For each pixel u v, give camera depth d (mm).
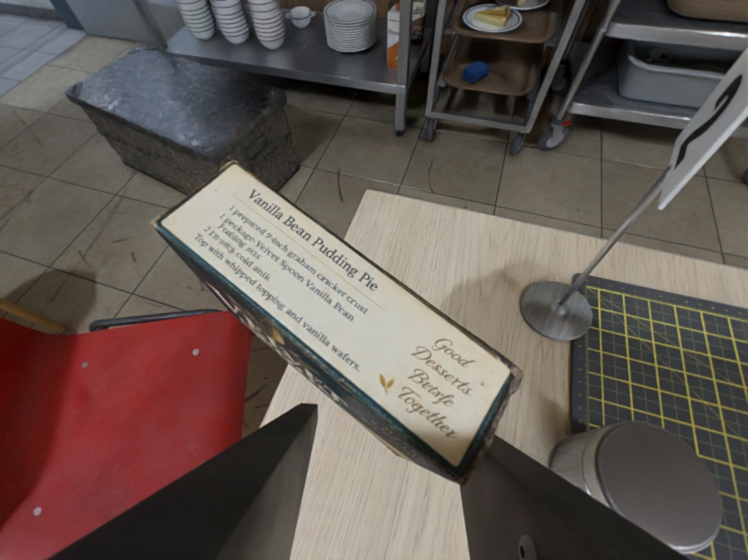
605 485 233
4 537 539
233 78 1372
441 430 86
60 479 586
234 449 80
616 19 1142
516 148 1498
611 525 62
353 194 1500
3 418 600
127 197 1556
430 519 297
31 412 629
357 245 448
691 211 1369
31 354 657
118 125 1356
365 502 305
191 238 100
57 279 1343
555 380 351
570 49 1617
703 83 1240
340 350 92
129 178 1617
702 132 192
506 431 329
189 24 1666
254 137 1272
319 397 353
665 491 229
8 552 529
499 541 84
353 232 459
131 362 685
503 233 447
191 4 1590
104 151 1726
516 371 94
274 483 72
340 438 333
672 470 235
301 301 96
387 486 311
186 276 1323
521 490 76
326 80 1554
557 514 64
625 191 1438
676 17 1142
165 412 632
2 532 541
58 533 543
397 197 487
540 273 414
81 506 563
